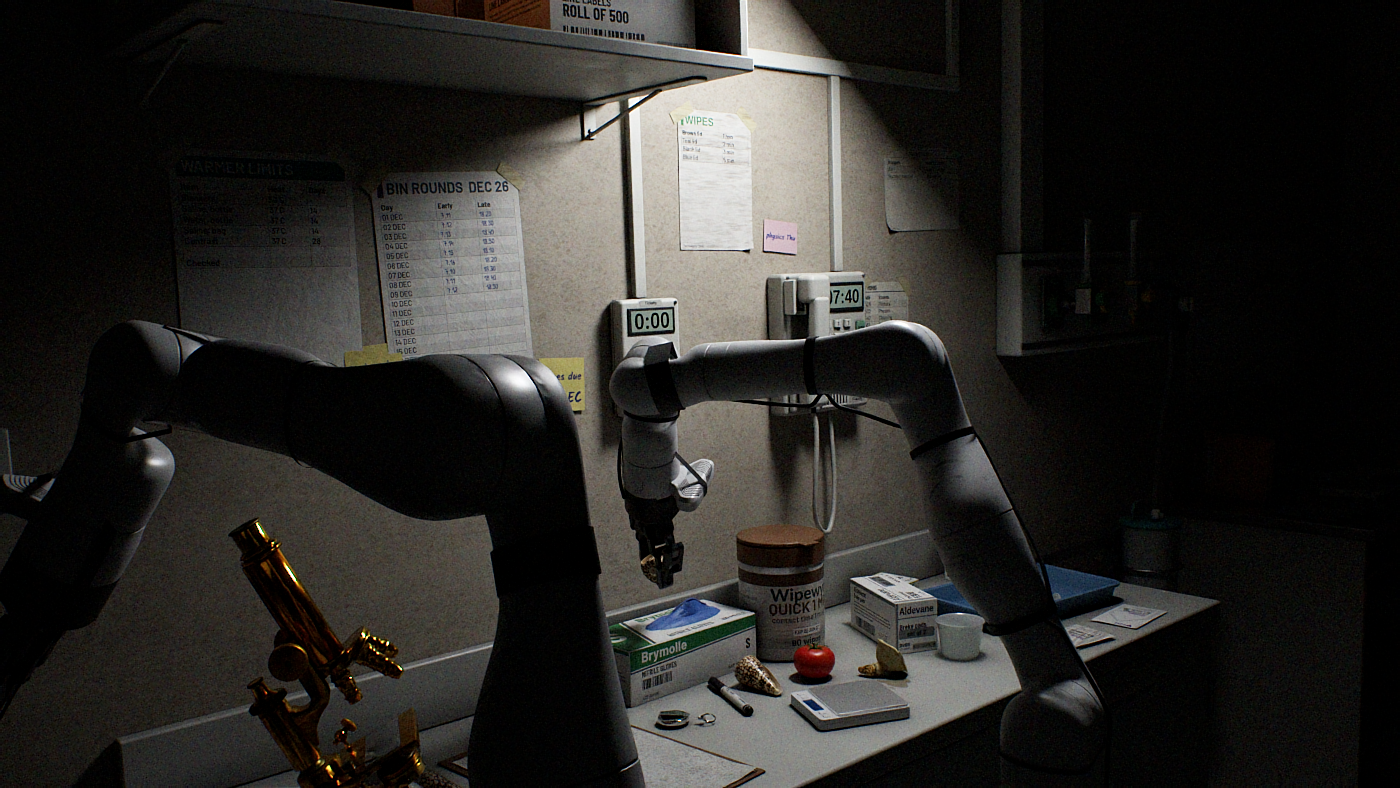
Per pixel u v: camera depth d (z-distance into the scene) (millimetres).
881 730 1462
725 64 1402
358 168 1421
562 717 604
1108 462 2614
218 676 1349
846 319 1951
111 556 859
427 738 1481
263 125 1344
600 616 642
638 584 1751
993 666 1685
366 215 1433
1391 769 2931
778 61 1852
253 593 1370
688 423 1795
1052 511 2478
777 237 1892
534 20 1333
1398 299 3274
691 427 1800
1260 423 3109
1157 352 2726
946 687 1606
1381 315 3311
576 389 1651
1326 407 3388
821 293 1838
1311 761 2591
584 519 654
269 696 1071
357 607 1457
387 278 1454
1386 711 2721
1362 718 2613
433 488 603
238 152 1327
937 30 2126
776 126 1877
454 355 637
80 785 1259
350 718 1439
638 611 1728
